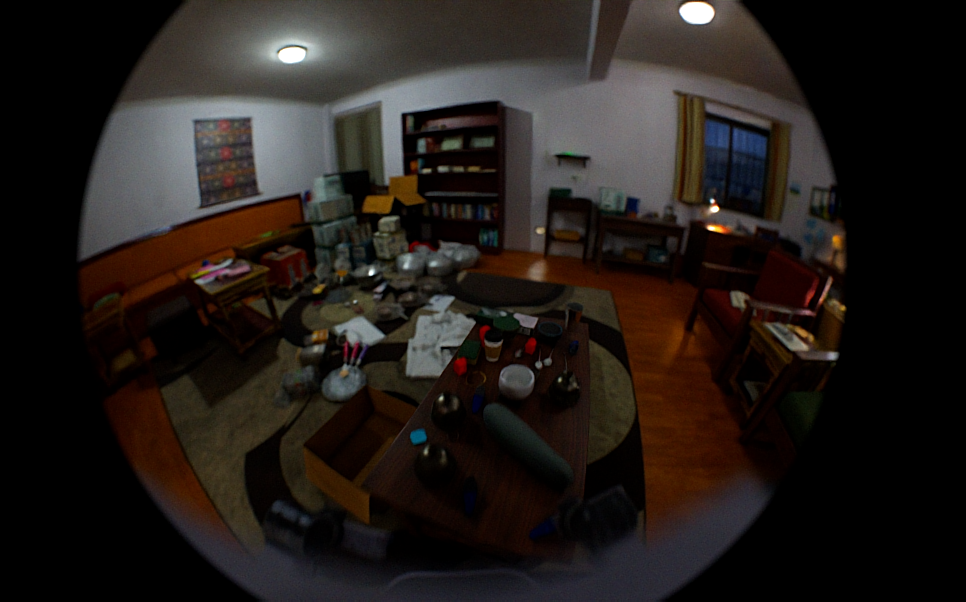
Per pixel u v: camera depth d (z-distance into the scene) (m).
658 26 1.345
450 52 2.595
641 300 2.276
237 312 1.934
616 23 1.258
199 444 0.784
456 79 3.248
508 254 3.683
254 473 0.764
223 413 1.028
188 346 1.514
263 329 1.719
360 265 2.946
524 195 3.529
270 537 0.169
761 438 0.659
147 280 1.802
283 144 3.602
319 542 0.197
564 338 0.956
